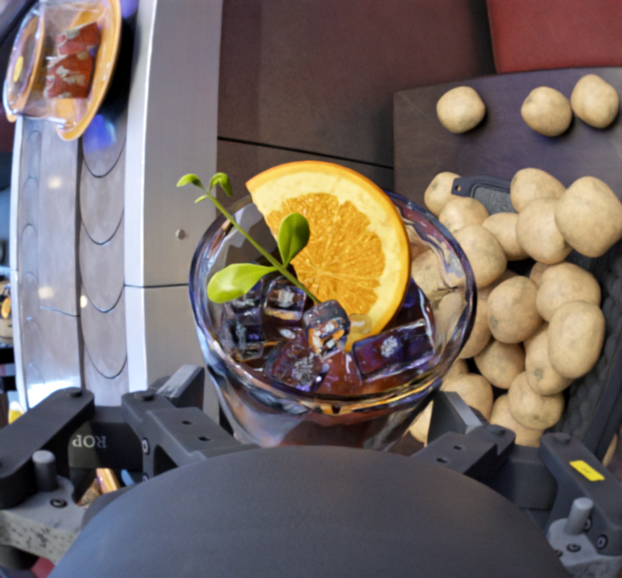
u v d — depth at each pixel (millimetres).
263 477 50
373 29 604
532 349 349
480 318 393
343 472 51
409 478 51
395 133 606
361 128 592
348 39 571
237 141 479
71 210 493
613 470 434
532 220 351
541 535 52
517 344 419
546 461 123
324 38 543
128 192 406
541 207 349
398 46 642
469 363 478
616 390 261
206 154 431
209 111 430
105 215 446
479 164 535
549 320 348
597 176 446
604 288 363
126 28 403
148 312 400
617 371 260
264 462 54
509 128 508
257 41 477
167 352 414
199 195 429
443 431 161
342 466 52
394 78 637
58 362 541
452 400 165
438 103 525
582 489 98
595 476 103
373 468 53
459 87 516
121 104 424
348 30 571
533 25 730
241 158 473
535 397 365
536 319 372
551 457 120
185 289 424
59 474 106
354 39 579
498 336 379
